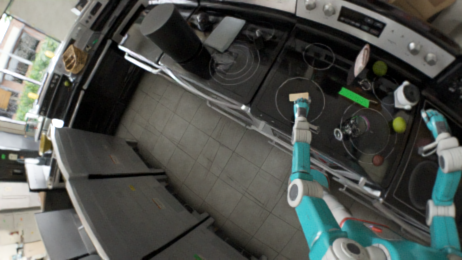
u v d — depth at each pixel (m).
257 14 0.866
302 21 0.730
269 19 0.835
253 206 1.526
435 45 0.320
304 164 0.461
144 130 2.175
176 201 1.491
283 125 0.706
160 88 2.223
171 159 1.933
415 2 0.421
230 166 1.682
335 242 0.220
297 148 0.493
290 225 1.373
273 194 1.489
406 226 0.480
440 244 0.158
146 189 1.371
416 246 0.151
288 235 1.356
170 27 0.708
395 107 0.543
